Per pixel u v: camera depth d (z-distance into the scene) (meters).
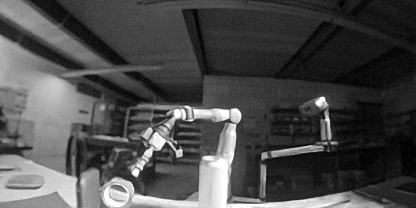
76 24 1.729
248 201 0.471
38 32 1.664
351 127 2.185
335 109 2.409
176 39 2.592
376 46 2.034
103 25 1.972
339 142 2.259
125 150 1.906
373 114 2.323
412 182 0.264
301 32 2.179
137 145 2.379
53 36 1.907
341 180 1.238
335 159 1.630
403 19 1.217
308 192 1.673
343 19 1.307
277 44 2.625
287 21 1.982
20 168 0.269
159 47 2.835
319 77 3.937
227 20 2.094
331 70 3.395
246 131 2.351
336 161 1.616
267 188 1.770
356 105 2.422
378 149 1.628
